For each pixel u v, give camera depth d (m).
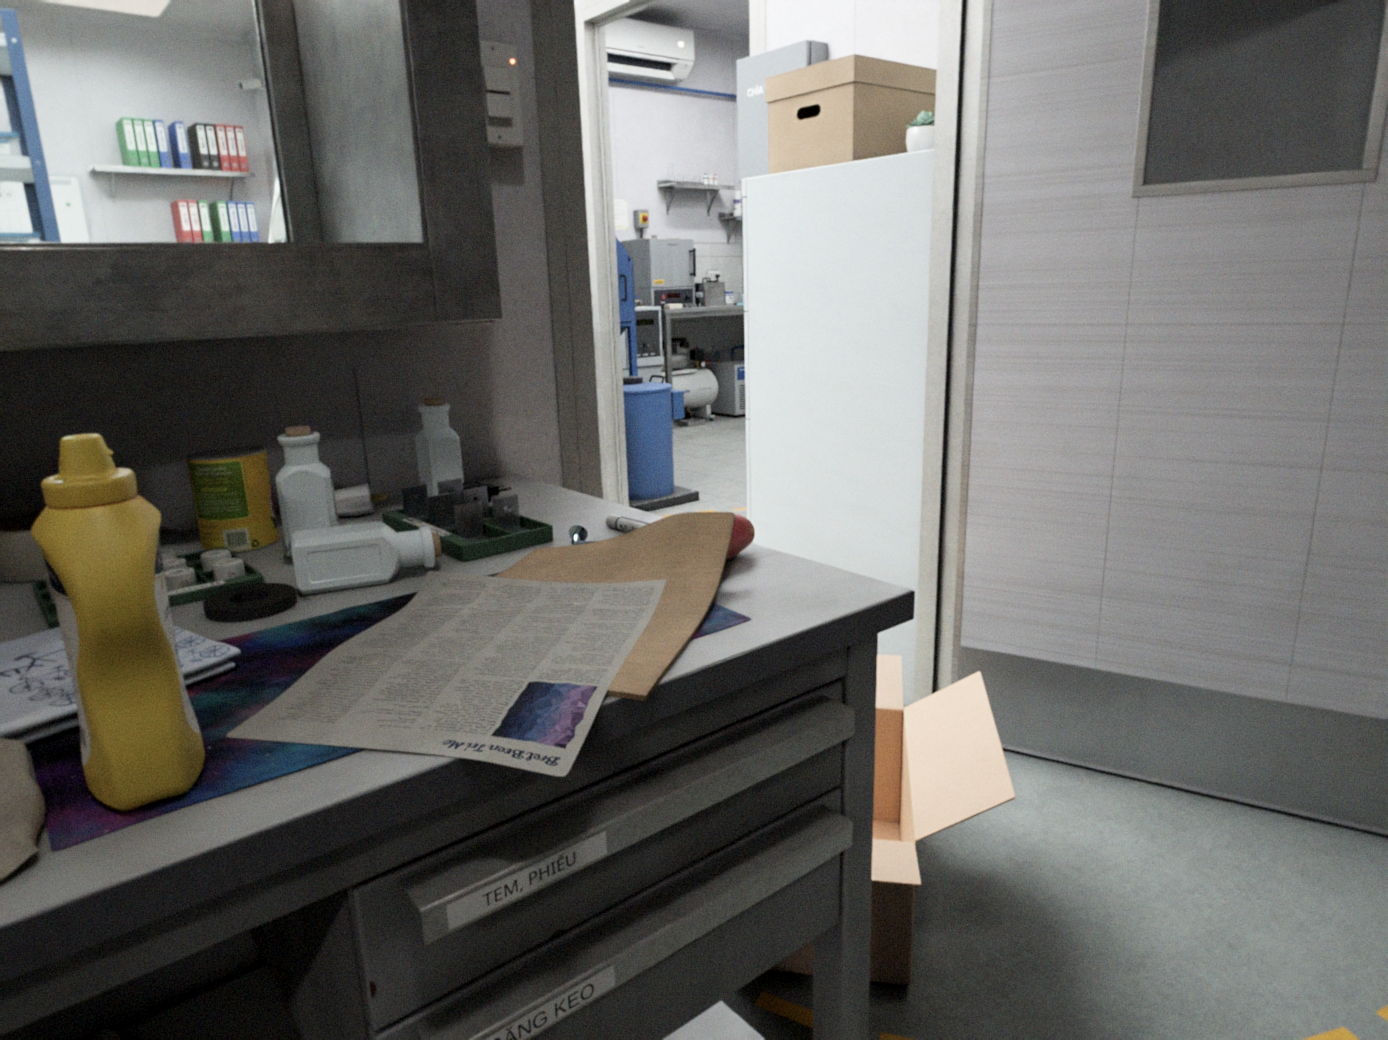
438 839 0.544
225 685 0.620
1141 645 1.856
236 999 1.115
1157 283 1.689
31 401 0.938
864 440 2.239
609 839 0.588
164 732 0.468
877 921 1.369
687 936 0.653
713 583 0.750
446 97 0.952
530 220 1.253
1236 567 1.733
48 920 0.401
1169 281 1.679
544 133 1.240
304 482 0.922
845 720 0.725
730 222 7.324
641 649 0.649
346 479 1.158
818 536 2.425
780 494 2.510
